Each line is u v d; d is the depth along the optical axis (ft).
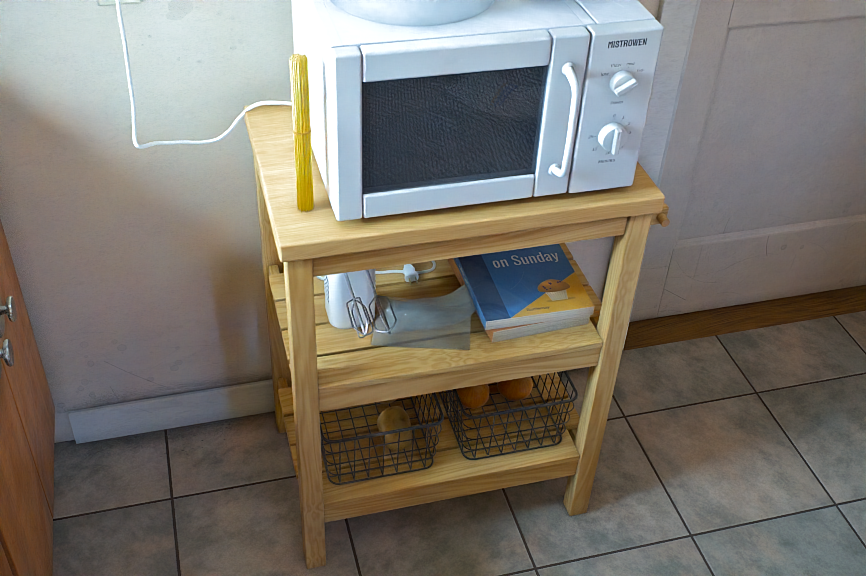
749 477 7.358
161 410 7.366
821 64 7.400
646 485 7.264
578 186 5.197
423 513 6.998
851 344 8.512
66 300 6.586
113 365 7.035
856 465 7.486
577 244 7.465
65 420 7.241
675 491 7.233
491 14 4.751
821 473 7.413
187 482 7.125
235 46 5.781
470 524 6.943
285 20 5.761
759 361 8.308
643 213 5.342
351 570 6.623
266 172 5.335
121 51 5.623
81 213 6.206
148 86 5.796
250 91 5.985
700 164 7.708
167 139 6.041
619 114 4.973
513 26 4.662
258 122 5.719
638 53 4.775
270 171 5.344
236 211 6.494
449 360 5.809
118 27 5.533
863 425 7.801
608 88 4.857
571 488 6.897
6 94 5.606
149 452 7.320
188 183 6.270
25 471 5.670
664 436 7.633
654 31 4.720
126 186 6.170
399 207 4.980
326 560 6.674
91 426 7.285
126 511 6.915
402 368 5.744
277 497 7.054
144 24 5.561
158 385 7.262
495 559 6.732
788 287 8.830
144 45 5.636
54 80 5.628
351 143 4.673
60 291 6.529
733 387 8.063
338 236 4.933
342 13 4.697
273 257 6.455
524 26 4.667
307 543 6.436
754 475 7.374
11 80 5.564
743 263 8.481
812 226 8.436
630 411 7.818
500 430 6.777
